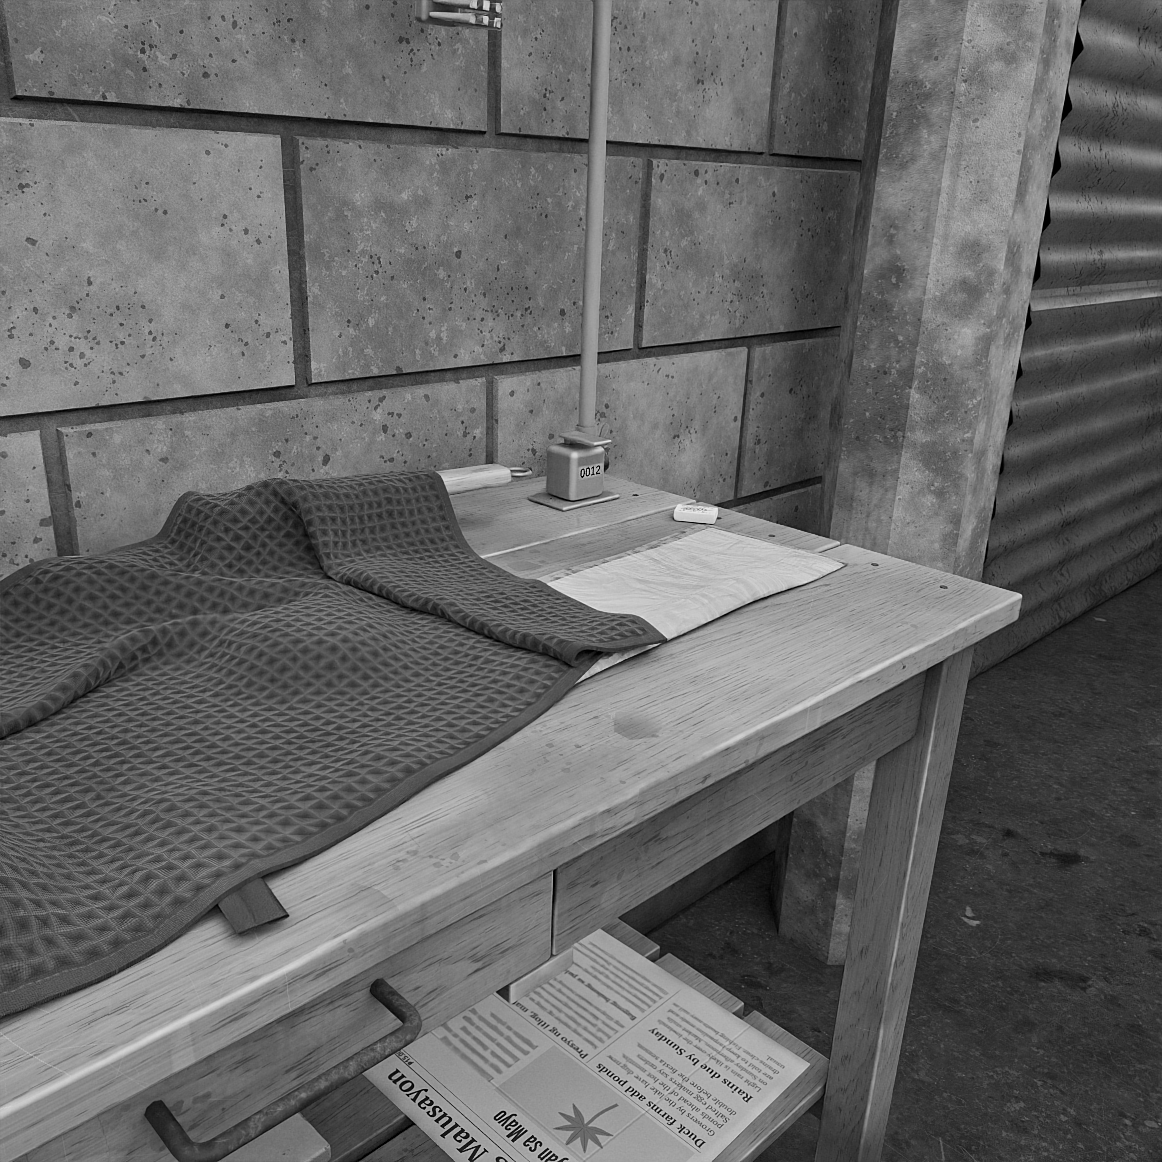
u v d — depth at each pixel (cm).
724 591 72.3
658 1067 97.1
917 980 141.4
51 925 38.2
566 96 97.6
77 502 77.2
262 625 61.5
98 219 72.9
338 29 80.8
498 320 99.4
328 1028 45.6
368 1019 47.2
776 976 141.2
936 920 153.3
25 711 53.1
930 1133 118.3
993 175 108.7
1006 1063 128.3
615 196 105.2
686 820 61.2
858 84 127.3
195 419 81.6
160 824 45.2
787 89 118.6
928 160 109.5
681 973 108.8
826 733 70.2
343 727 54.9
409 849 45.5
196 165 76.4
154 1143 40.9
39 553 76.4
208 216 78.0
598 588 74.8
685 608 69.4
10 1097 32.7
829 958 143.3
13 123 67.8
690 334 118.9
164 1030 35.6
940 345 114.7
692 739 55.5
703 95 109.8
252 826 45.3
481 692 58.8
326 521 75.3
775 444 136.2
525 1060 97.3
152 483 80.7
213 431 82.9
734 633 69.0
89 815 46.6
